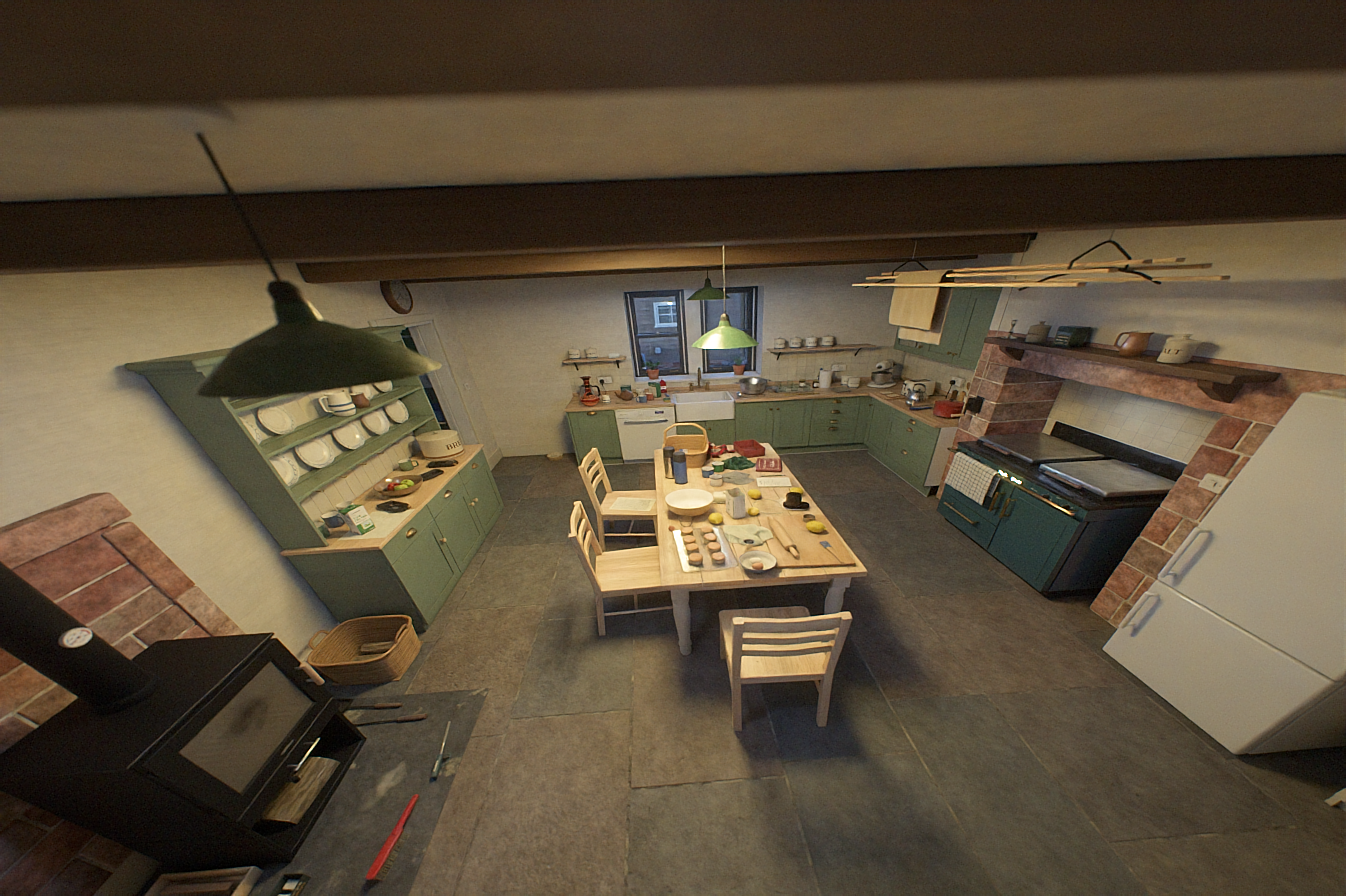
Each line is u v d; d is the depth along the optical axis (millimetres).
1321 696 1552
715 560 2122
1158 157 1075
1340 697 1566
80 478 1539
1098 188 1125
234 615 2018
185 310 1948
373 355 707
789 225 1127
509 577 3184
